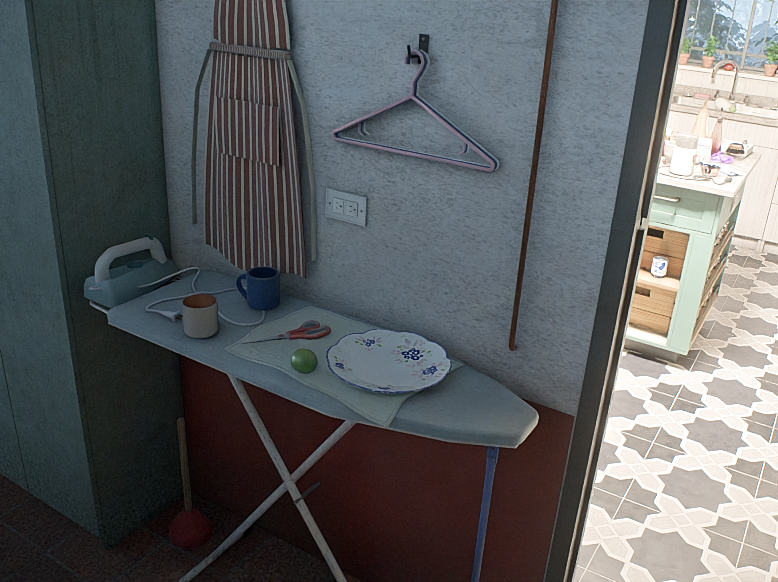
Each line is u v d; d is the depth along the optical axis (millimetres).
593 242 1484
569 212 1490
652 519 2525
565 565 1783
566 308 1564
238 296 1929
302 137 1787
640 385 3344
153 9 1898
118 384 2137
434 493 1938
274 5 1663
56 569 2187
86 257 1927
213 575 2208
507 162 1526
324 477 2149
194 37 1866
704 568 2320
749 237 5082
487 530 1883
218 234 2009
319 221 1845
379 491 2046
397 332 1736
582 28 1357
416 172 1650
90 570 2193
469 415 1480
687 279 3316
